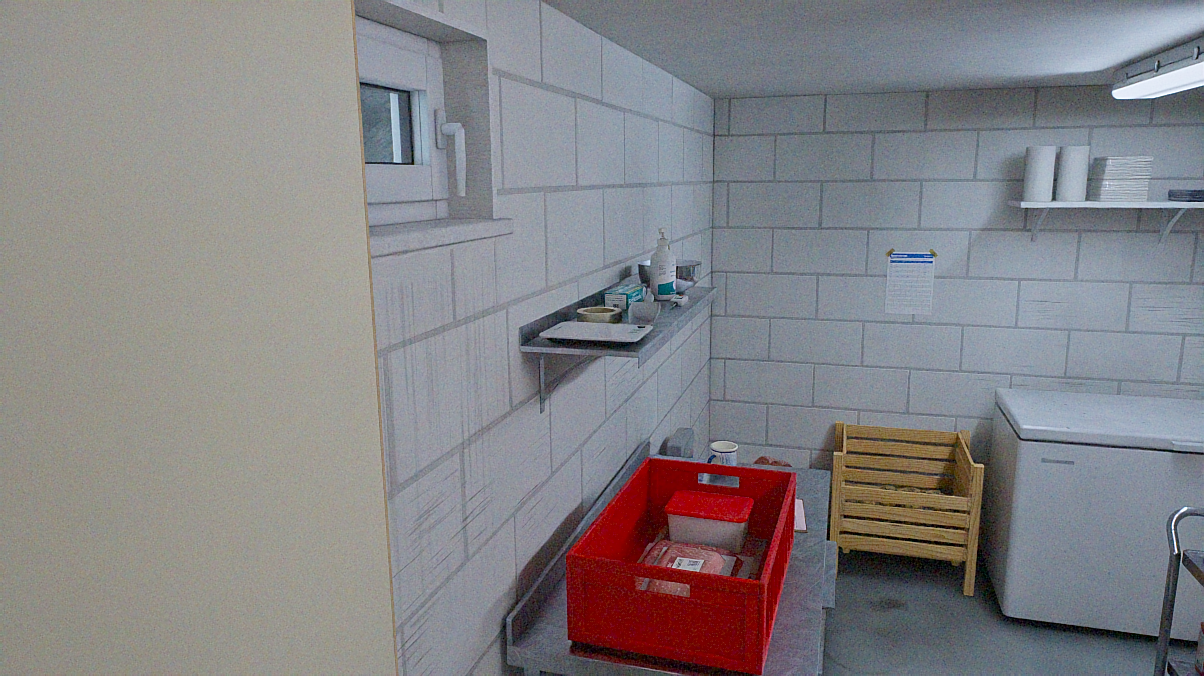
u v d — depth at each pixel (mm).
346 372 874
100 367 571
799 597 1820
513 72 1584
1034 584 3215
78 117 547
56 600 545
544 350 1660
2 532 506
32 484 525
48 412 534
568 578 1615
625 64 2355
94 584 574
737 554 1950
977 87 3489
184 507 654
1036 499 3152
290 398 782
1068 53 2525
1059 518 3141
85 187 554
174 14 624
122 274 587
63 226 539
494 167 1519
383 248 1112
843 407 3992
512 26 1569
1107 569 3126
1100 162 3345
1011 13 1889
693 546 1865
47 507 536
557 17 1804
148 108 603
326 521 849
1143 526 3061
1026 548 3198
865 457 3970
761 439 4145
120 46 577
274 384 758
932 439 3863
